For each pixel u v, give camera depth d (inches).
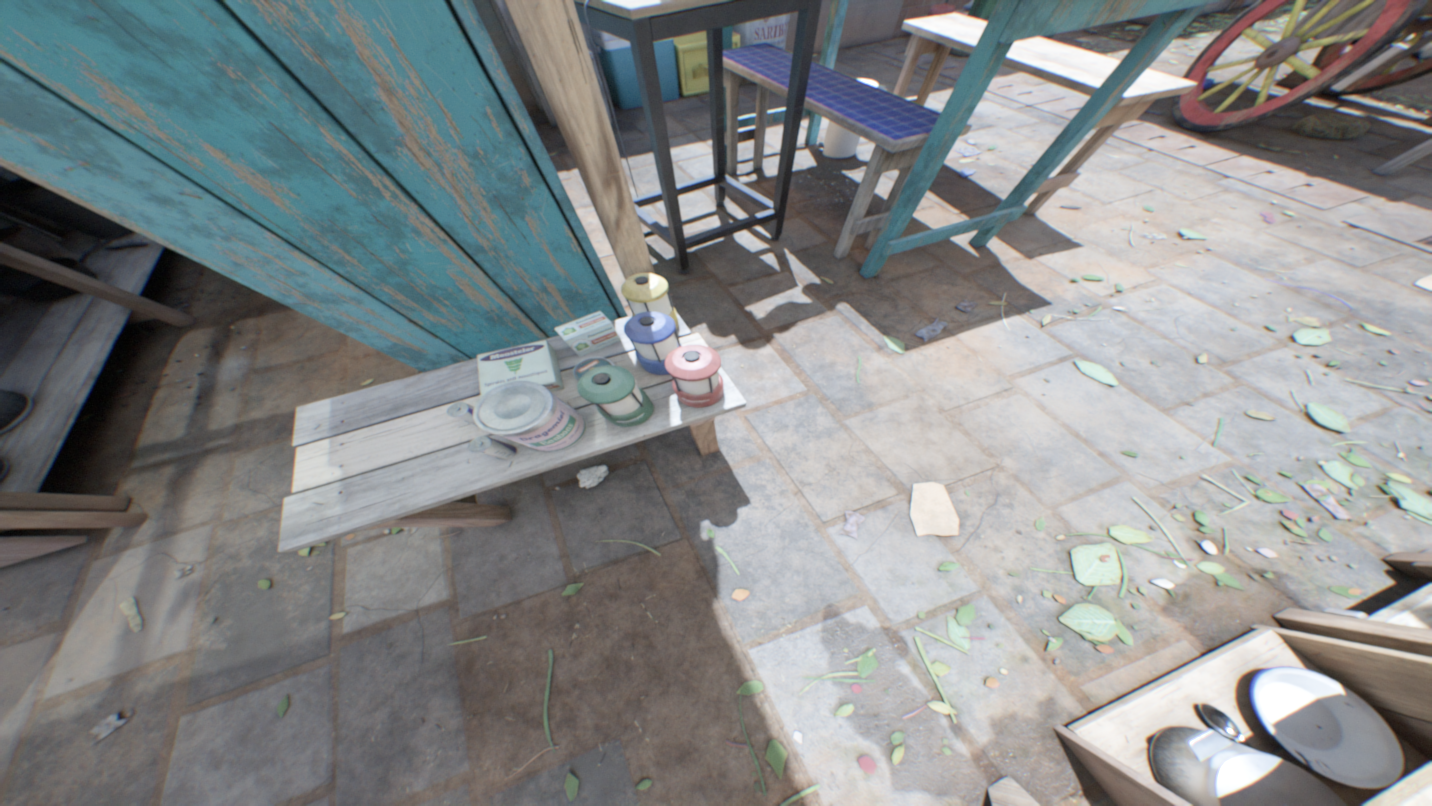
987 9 79.31
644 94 28.24
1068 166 44.80
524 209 18.60
